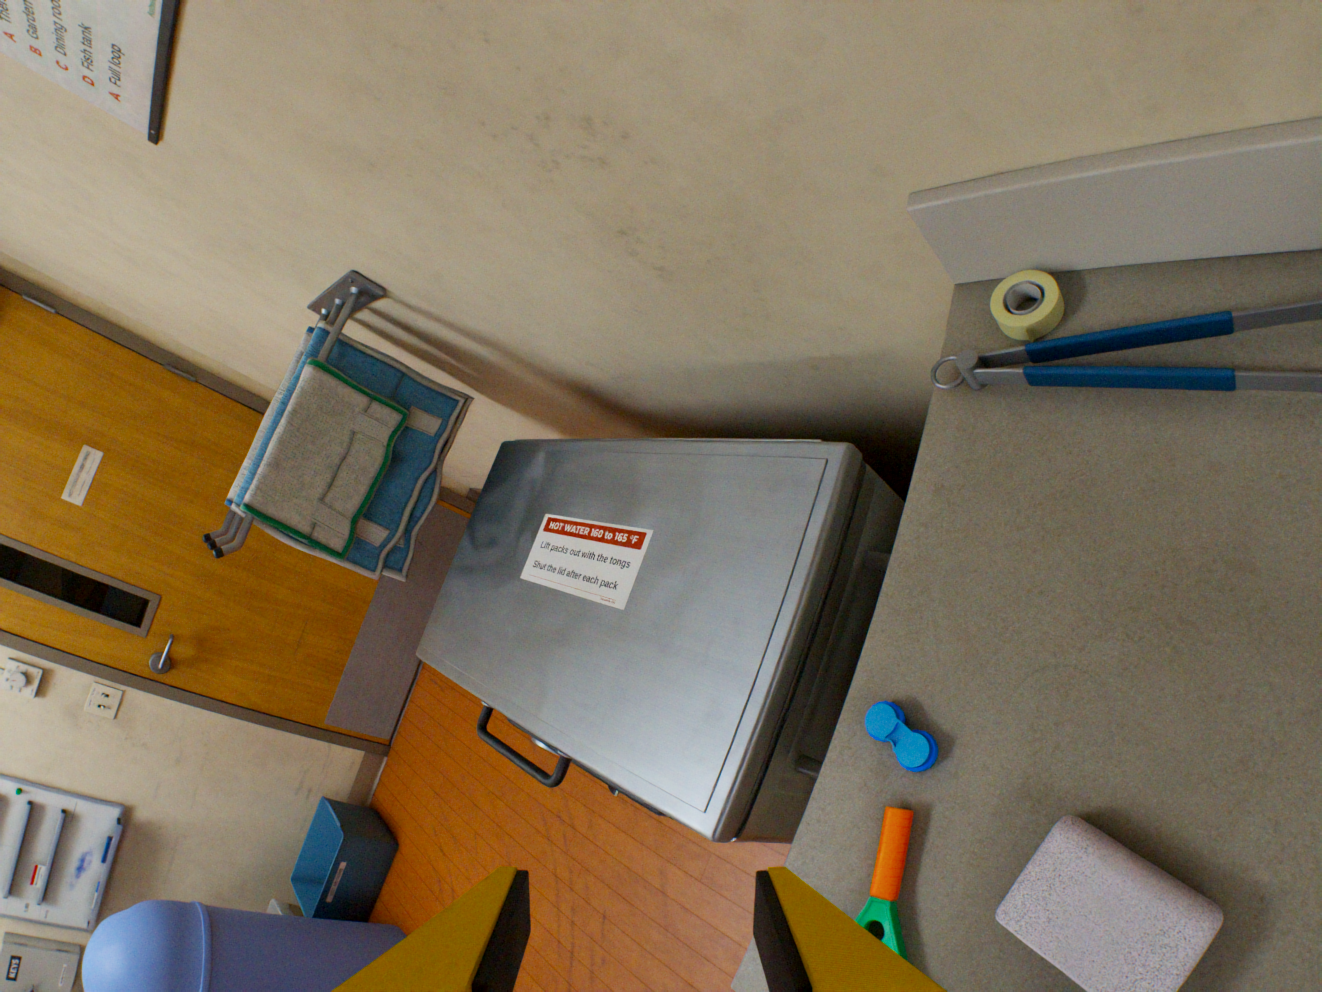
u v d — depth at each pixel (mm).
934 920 351
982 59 329
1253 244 322
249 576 2345
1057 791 331
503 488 1096
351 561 1205
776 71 408
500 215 731
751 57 405
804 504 639
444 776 2365
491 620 970
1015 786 350
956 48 330
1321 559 260
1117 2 253
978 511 438
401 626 2730
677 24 399
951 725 397
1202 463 328
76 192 1049
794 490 655
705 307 771
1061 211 389
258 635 2380
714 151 513
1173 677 304
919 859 375
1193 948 225
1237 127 276
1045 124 350
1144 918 247
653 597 745
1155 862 275
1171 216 342
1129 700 319
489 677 919
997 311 459
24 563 3724
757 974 417
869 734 429
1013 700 372
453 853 2150
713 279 706
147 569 2121
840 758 447
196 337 1945
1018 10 288
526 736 2116
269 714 2430
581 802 1825
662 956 1422
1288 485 284
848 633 654
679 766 625
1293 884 220
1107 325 403
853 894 396
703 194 574
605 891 1629
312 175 767
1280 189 278
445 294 1005
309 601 2491
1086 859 280
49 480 1897
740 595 655
